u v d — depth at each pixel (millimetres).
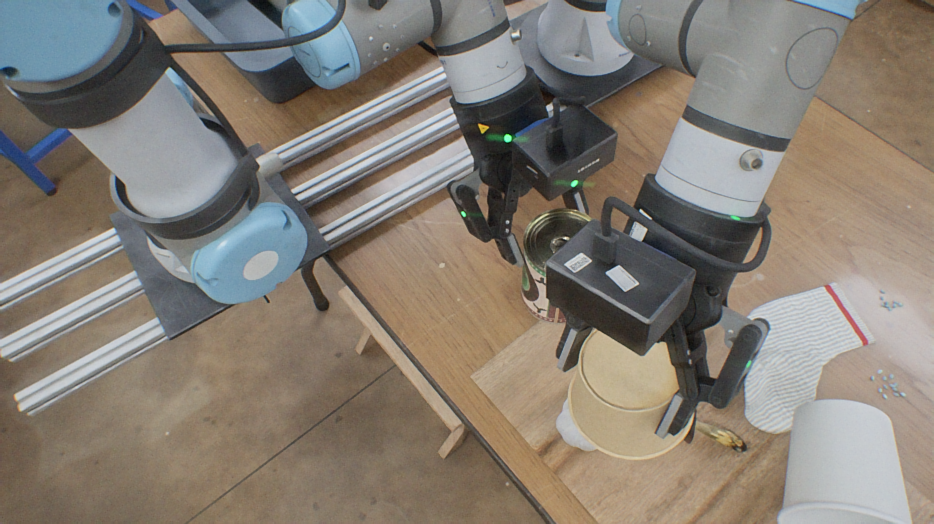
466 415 612
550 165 462
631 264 342
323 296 1457
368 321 1224
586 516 565
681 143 374
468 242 711
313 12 417
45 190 1645
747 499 569
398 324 662
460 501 1273
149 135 376
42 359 1441
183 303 648
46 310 1503
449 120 776
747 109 345
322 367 1421
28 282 670
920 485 574
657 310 320
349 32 423
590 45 772
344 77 441
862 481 491
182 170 409
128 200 445
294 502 1277
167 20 908
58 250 1588
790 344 639
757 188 366
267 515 1265
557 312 633
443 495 1280
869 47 1910
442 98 823
